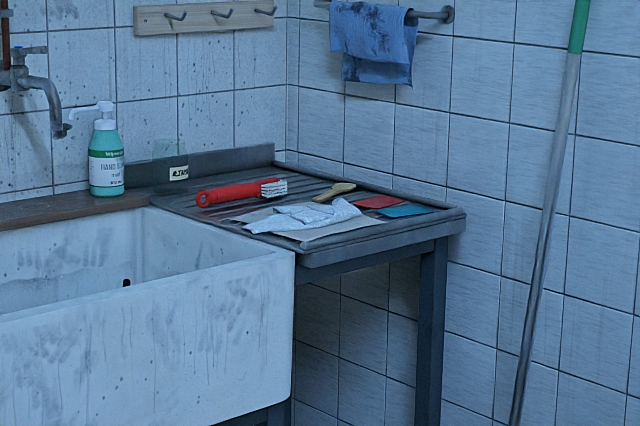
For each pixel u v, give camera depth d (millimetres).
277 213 2299
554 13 2201
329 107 2689
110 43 2439
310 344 2865
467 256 2450
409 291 2590
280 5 2721
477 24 2338
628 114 2117
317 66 2697
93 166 2377
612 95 2136
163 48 2528
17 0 2282
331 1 2623
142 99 2521
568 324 2286
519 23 2263
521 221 2332
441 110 2443
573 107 2201
